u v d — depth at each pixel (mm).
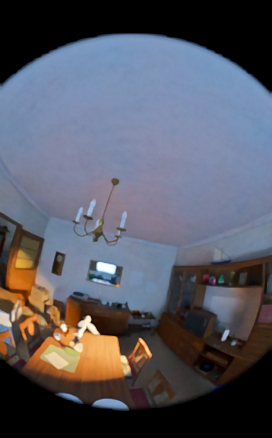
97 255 2656
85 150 685
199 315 1078
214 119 287
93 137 575
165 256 3044
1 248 1654
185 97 239
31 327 437
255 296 545
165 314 1920
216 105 202
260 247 776
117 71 144
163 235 2294
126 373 328
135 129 502
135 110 381
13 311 471
